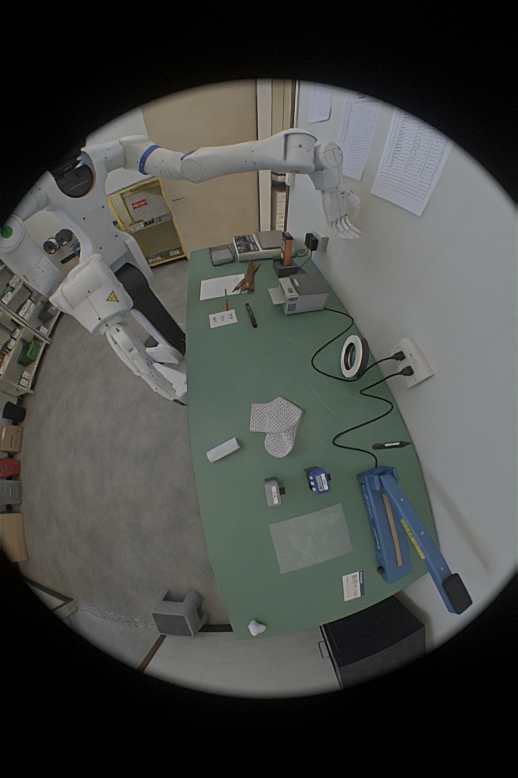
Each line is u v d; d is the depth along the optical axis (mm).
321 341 577
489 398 214
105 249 368
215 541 351
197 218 1385
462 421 281
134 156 222
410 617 272
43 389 1434
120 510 1019
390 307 436
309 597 288
